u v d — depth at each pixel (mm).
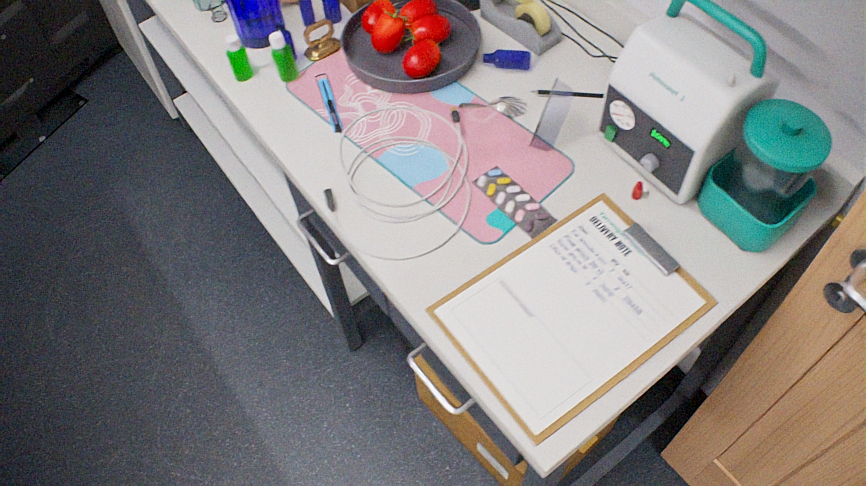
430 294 938
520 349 886
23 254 2077
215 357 1874
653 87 914
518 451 928
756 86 861
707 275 942
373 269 962
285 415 1781
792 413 1151
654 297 920
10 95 2195
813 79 944
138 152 2289
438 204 1011
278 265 2030
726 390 1279
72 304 1974
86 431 1761
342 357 1867
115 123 2369
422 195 1025
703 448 1480
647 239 959
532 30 1155
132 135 2334
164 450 1732
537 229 985
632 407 1768
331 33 1186
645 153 985
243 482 1687
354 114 1117
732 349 1482
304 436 1750
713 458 1466
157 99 2425
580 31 1217
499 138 1080
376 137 1088
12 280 2025
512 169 1047
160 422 1774
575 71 1161
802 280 954
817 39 901
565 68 1165
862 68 866
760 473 1346
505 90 1140
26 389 1827
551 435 829
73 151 2306
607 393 855
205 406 1797
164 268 2034
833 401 1041
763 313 1327
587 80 1149
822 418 1087
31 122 2323
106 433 1758
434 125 1099
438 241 983
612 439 1725
